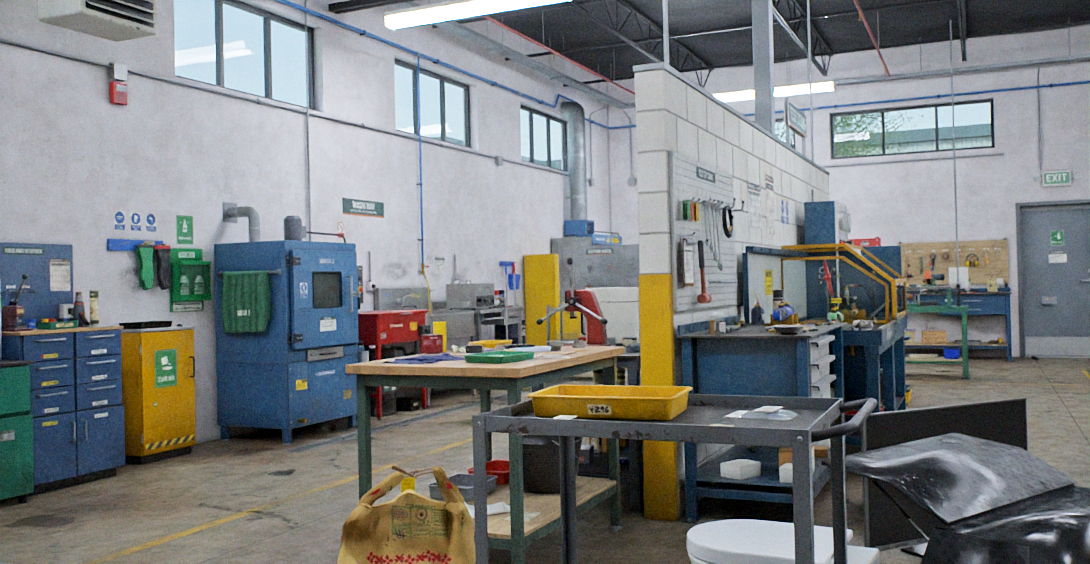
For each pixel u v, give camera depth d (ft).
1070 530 8.642
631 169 50.510
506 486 14.373
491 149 38.862
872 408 6.748
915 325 44.635
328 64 29.196
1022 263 43.177
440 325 14.217
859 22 40.481
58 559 13.765
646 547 13.664
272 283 23.526
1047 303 42.523
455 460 20.805
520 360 12.496
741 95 40.642
